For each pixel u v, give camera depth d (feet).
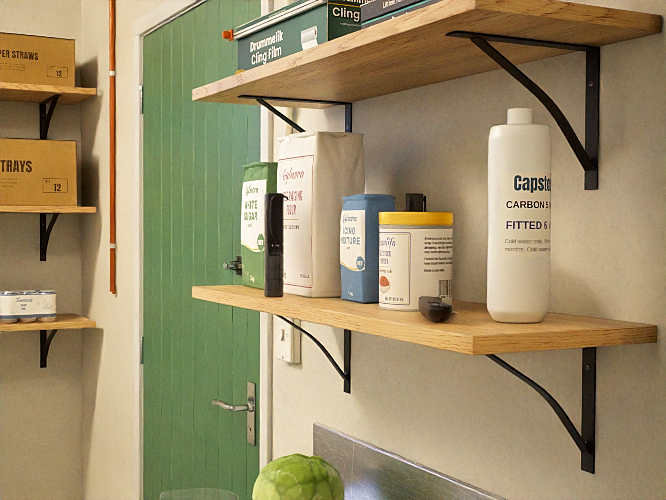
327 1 5.037
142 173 10.295
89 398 12.432
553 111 4.161
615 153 4.139
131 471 10.748
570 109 4.386
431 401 5.413
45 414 12.602
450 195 5.232
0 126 12.250
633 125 4.046
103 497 11.845
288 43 5.439
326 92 5.726
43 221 12.515
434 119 5.363
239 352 7.934
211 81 8.454
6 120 12.281
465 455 5.129
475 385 5.045
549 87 4.512
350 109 6.196
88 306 12.440
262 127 7.356
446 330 3.688
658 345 3.935
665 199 3.896
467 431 5.111
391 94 5.767
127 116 10.773
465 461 5.129
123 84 10.906
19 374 12.438
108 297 11.559
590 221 4.278
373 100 5.956
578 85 4.339
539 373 4.592
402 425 5.687
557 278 4.474
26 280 12.447
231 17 8.029
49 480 12.648
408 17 3.876
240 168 7.882
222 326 8.268
